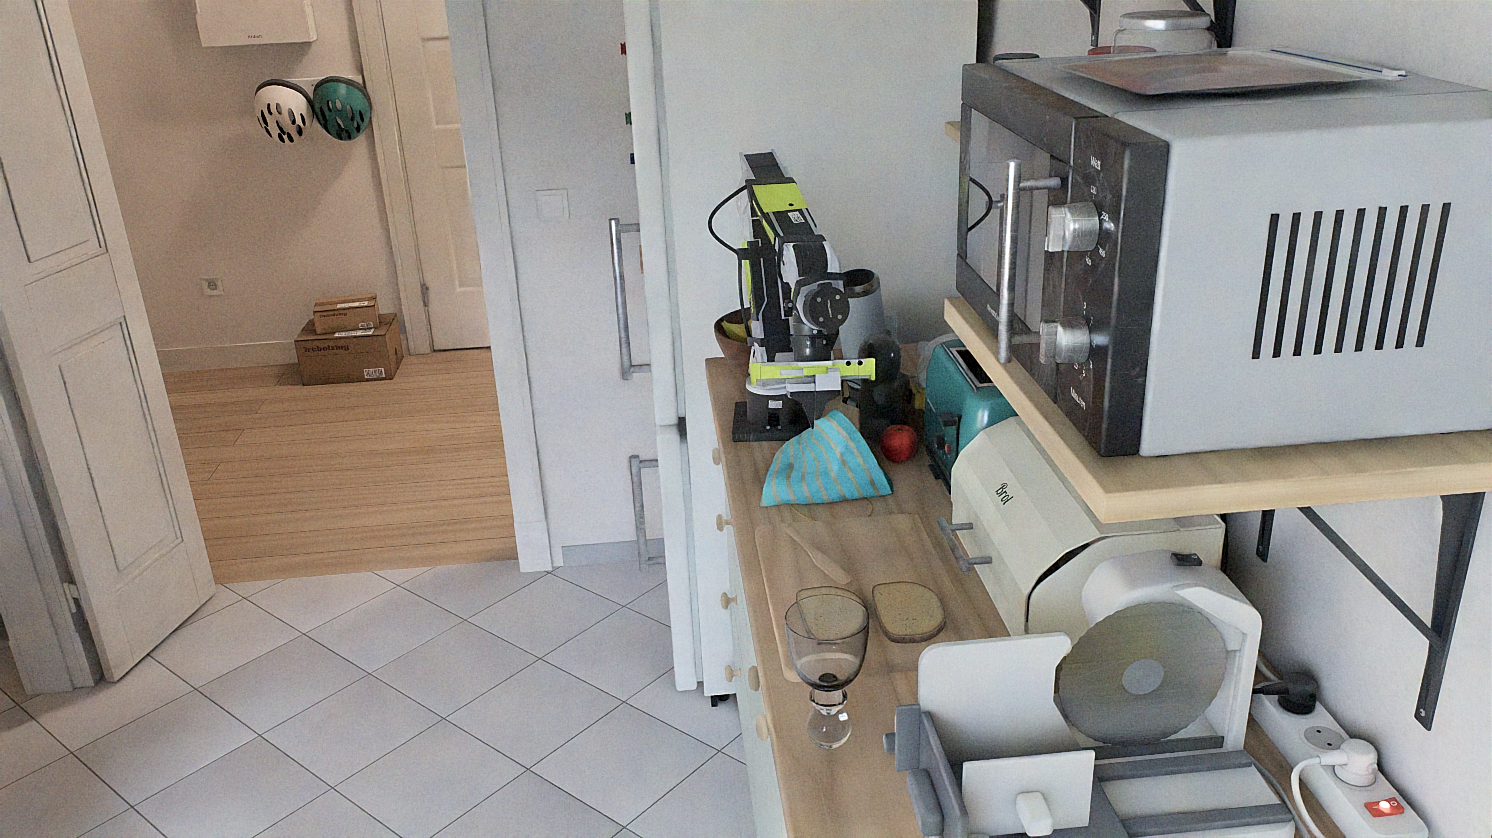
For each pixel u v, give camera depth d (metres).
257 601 3.359
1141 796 1.170
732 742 2.718
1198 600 1.146
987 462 1.622
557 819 2.512
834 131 2.314
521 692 2.923
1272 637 1.417
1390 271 0.880
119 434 2.988
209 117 4.713
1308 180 0.846
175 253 4.909
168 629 3.193
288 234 4.922
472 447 4.256
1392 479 0.922
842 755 1.295
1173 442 0.919
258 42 4.506
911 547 1.661
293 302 5.035
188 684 3.011
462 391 4.751
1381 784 1.168
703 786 2.588
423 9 4.636
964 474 1.659
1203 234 0.855
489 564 3.496
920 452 1.980
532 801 2.566
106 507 2.955
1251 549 1.452
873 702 1.377
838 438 1.788
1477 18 0.995
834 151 2.329
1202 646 1.173
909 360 2.367
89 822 2.562
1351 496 0.925
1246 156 0.835
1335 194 0.852
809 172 2.340
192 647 3.160
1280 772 1.243
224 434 4.453
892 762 1.281
